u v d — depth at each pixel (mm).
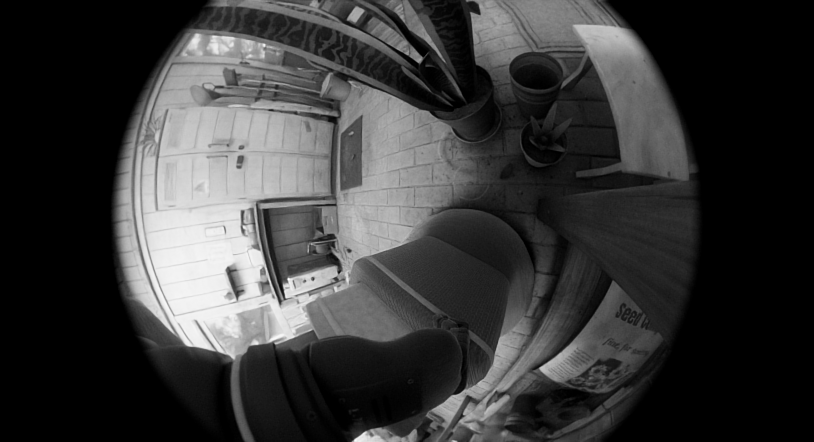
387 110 787
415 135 678
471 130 407
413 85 218
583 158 246
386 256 310
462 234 403
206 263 611
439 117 388
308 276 1204
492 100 289
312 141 1099
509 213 453
